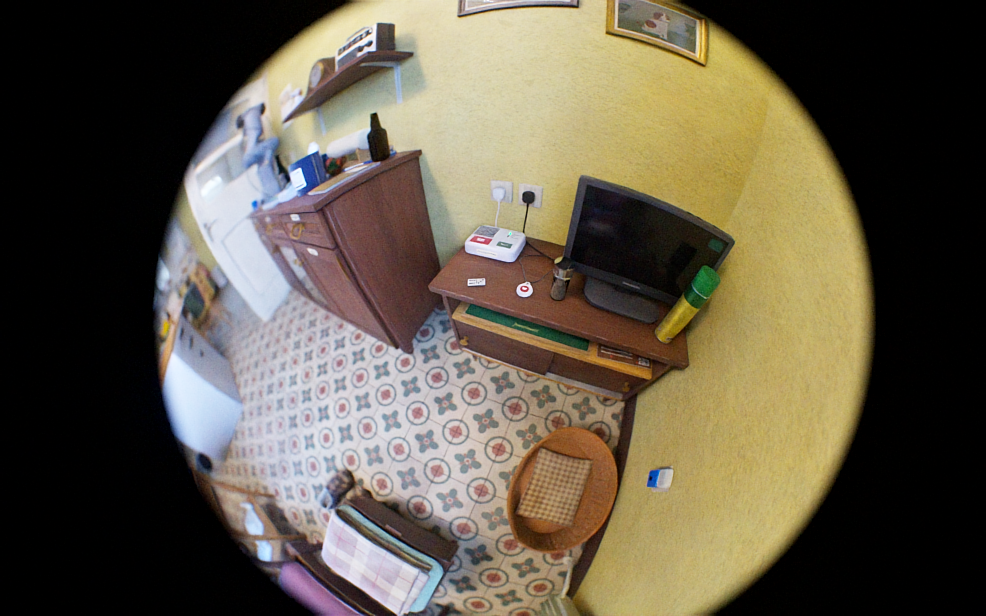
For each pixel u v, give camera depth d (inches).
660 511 13.48
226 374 25.78
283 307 48.62
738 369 12.65
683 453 15.70
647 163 17.23
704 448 13.06
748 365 11.45
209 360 18.85
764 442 6.65
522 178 24.26
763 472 5.29
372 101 17.33
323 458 26.47
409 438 32.40
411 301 36.62
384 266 27.69
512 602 13.81
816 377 3.79
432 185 28.58
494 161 23.39
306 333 43.52
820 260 3.92
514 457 31.85
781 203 7.29
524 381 40.40
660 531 11.31
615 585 9.41
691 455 14.35
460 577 17.04
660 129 13.56
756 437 7.67
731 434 10.55
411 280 34.84
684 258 16.41
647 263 18.67
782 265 8.38
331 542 9.50
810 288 5.23
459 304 30.88
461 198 29.21
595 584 11.88
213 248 16.98
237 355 34.50
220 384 19.70
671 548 8.33
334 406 33.63
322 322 46.08
